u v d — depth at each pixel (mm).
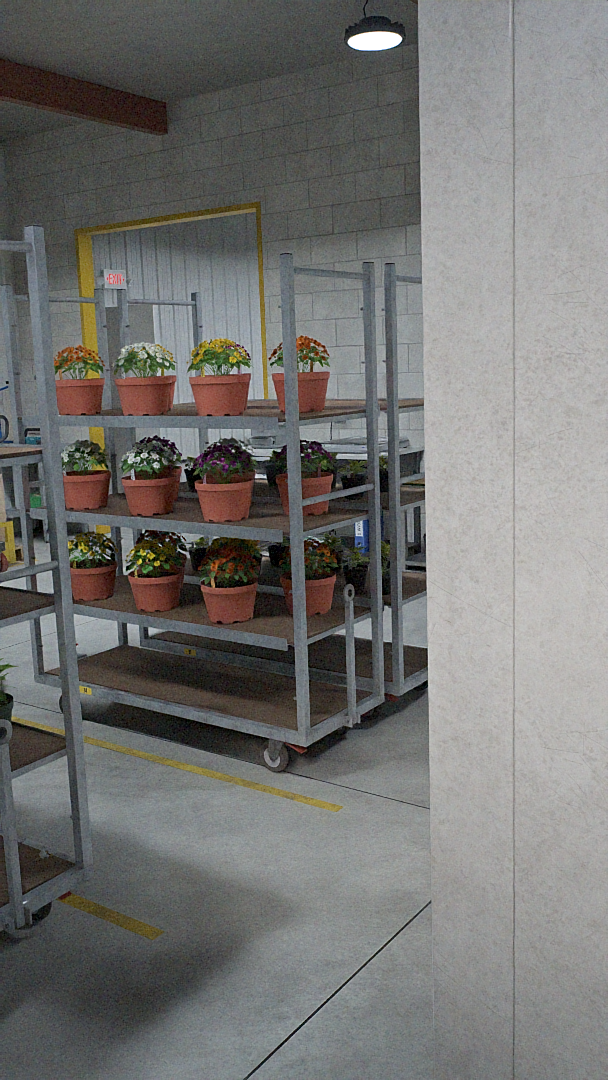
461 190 974
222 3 5819
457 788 1088
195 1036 2346
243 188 7708
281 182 7498
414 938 2706
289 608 3995
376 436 3892
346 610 3769
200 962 2633
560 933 1043
